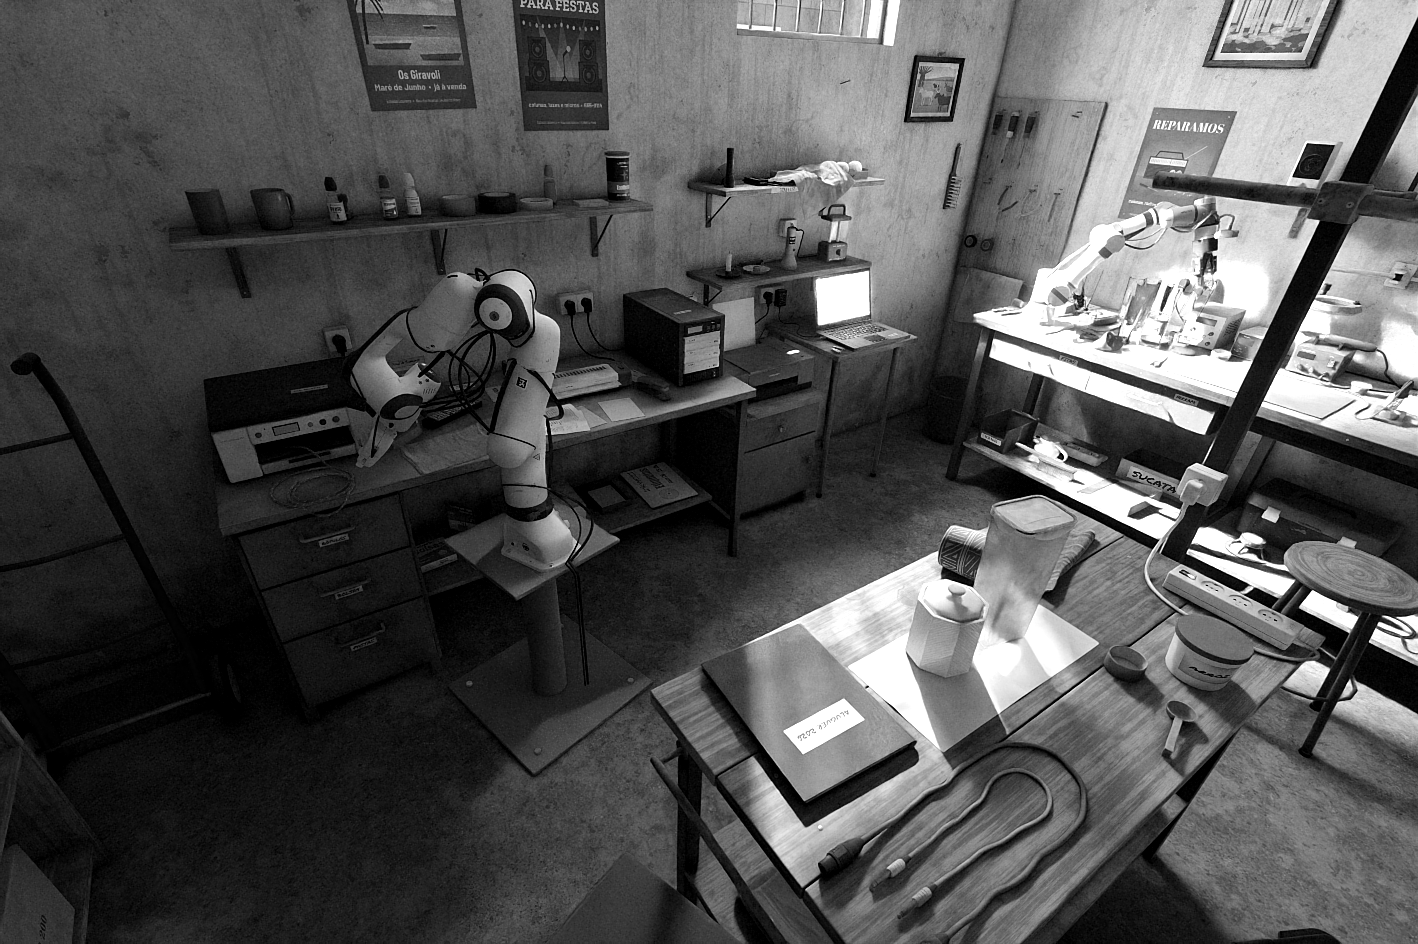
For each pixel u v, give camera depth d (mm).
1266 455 2646
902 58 2825
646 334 2434
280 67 1742
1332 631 2447
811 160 2799
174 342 1876
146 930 1511
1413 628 2143
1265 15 2354
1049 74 2993
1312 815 1822
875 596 1395
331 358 2027
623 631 2357
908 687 1184
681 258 2662
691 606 2476
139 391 1882
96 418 1855
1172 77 2626
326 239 1968
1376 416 2066
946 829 964
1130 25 2694
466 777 1857
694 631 2366
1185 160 2662
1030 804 1001
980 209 3419
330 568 1796
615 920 1137
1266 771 1937
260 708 2038
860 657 1246
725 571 2656
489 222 1985
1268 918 1593
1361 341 2273
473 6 1914
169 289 1818
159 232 1755
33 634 2002
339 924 1532
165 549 2098
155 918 1533
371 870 1636
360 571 1848
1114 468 3002
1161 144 2714
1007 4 3012
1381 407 2126
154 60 1610
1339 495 2548
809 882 897
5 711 2006
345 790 1815
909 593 1405
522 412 1564
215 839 1692
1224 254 2642
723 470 2802
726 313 2788
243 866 1637
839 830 959
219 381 1861
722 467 2802
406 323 1492
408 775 1858
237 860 1649
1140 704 1168
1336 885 1663
